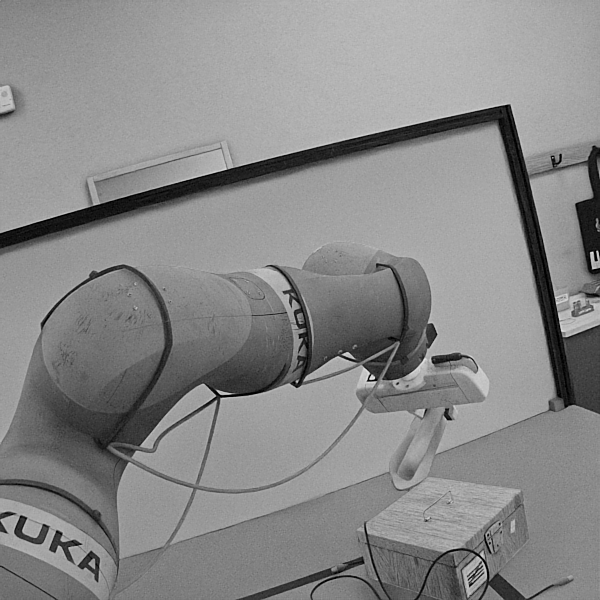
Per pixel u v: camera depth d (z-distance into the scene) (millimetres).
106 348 501
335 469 1532
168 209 1411
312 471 1521
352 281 755
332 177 1480
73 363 508
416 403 975
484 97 2480
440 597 1001
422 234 1534
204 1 2238
